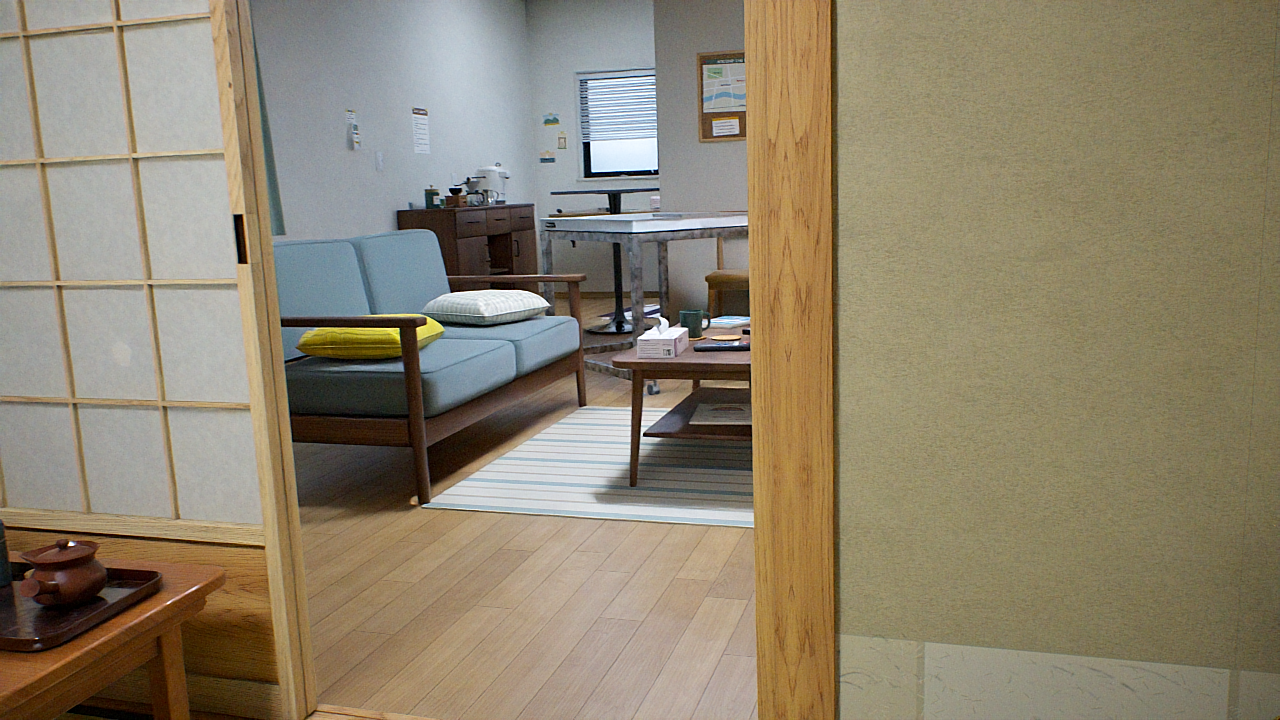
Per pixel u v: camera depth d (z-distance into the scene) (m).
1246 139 1.232
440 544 2.768
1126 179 1.277
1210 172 1.249
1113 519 1.351
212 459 1.818
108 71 1.741
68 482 1.925
